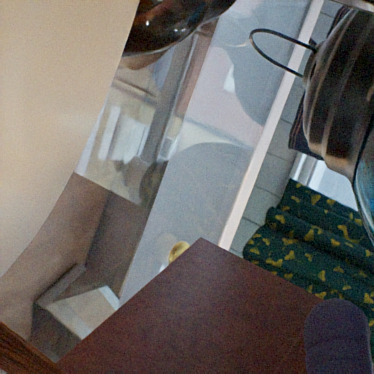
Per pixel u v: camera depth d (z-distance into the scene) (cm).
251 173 41.9
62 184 13.3
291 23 39.4
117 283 259.6
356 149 28.5
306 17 39.2
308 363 17.8
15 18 9.4
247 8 40.2
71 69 12.0
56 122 12.0
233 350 29.9
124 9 14.2
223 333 30.6
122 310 30.2
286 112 312.8
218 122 41.5
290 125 313.1
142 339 29.1
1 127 10.2
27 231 12.5
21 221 12.0
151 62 245.4
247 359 29.6
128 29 15.0
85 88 13.1
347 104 28.2
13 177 11.1
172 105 248.3
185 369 28.3
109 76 14.5
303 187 268.2
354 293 244.4
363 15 29.0
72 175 229.9
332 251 253.0
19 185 11.4
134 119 251.8
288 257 250.6
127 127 249.6
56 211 230.3
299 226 254.0
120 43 14.6
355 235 255.8
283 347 30.7
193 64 244.8
